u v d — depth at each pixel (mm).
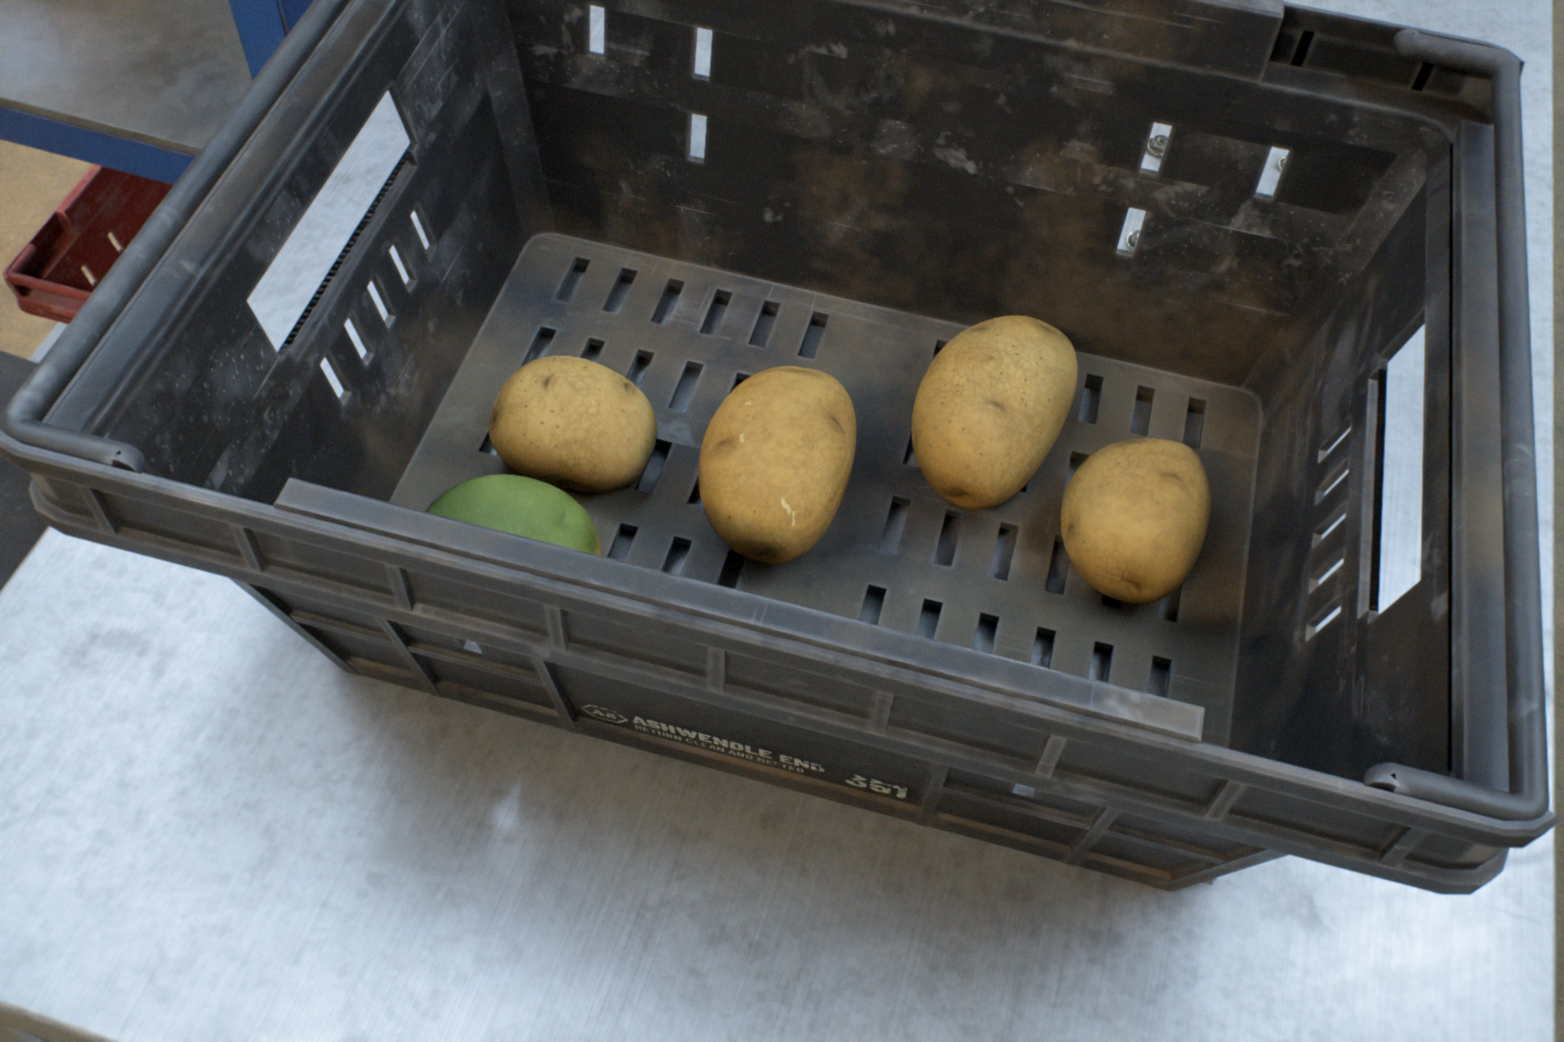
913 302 619
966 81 550
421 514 369
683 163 602
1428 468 440
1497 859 362
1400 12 778
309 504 369
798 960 470
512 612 380
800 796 503
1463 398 435
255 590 457
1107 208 569
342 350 514
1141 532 514
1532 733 349
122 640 525
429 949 466
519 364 597
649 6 561
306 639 495
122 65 978
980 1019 462
